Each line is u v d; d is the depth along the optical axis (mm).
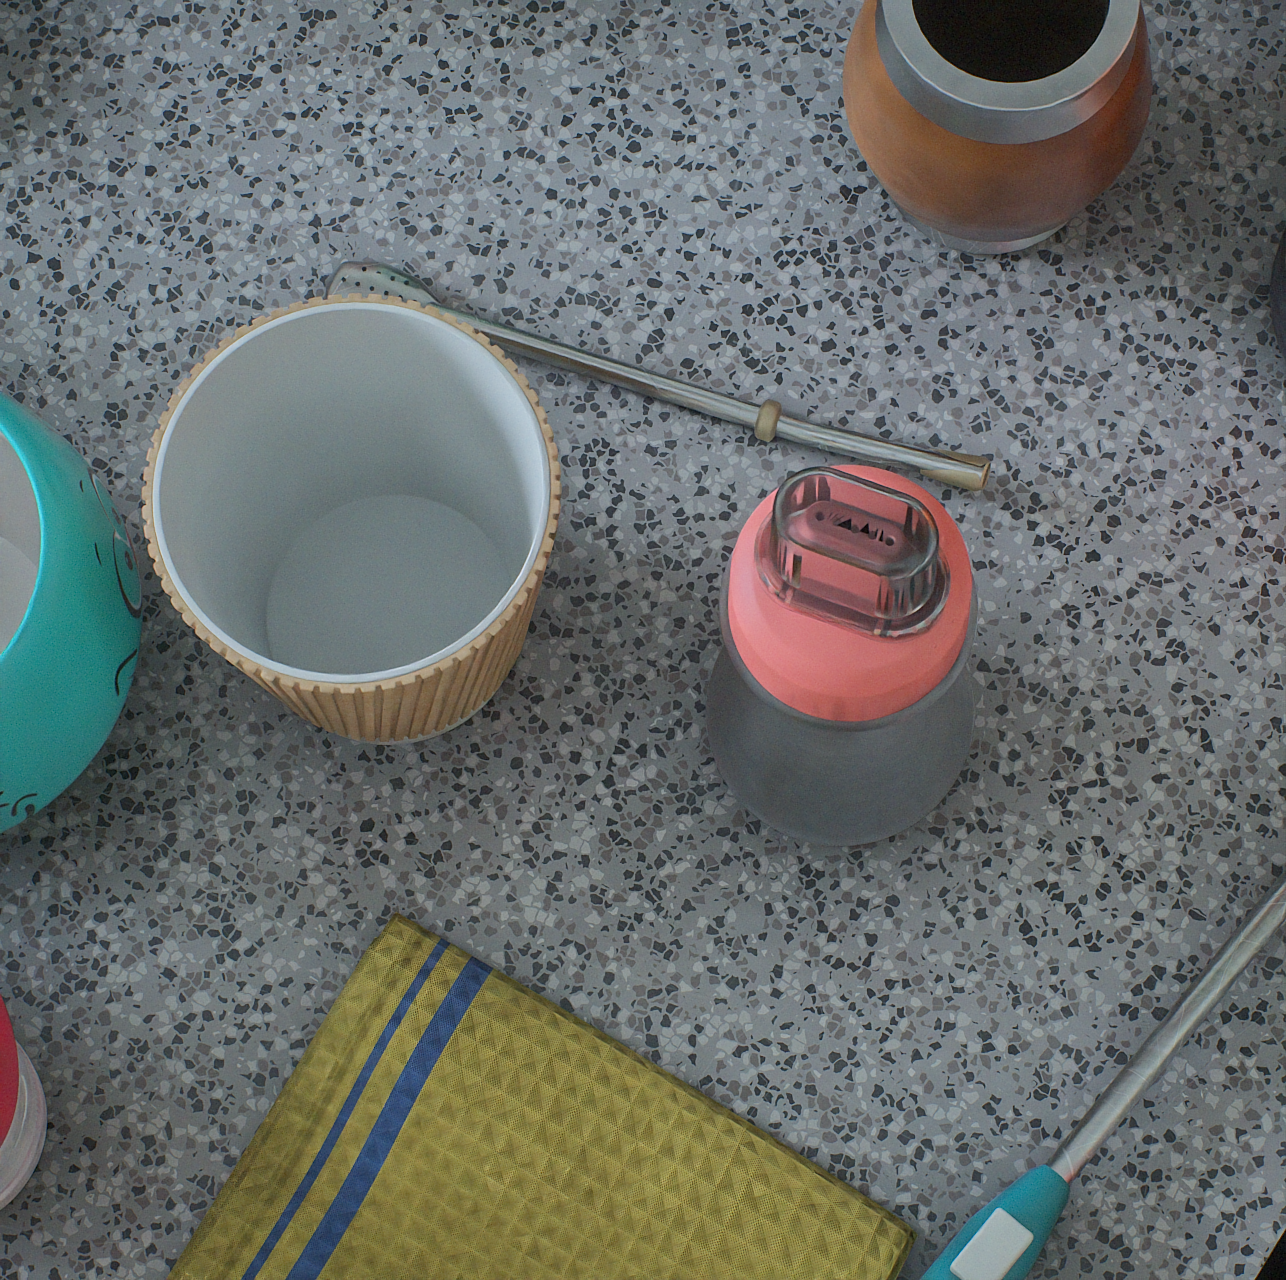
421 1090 982
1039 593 1033
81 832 1018
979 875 1011
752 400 1050
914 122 984
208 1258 978
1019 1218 962
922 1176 988
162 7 1087
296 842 1017
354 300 942
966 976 1003
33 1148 977
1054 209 1007
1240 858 1011
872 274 1060
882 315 1057
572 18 1084
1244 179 1066
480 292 1061
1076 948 1004
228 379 947
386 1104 983
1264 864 1010
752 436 1047
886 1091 994
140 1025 1003
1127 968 1003
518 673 1029
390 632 1029
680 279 1061
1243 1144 989
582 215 1067
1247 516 1038
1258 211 1063
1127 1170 987
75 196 1071
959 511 1040
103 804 1020
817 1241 974
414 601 1032
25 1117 954
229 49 1083
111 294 1063
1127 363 1051
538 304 1059
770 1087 995
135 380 1055
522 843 1015
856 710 891
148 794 1021
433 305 1051
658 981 1004
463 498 1028
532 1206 976
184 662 1031
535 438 931
